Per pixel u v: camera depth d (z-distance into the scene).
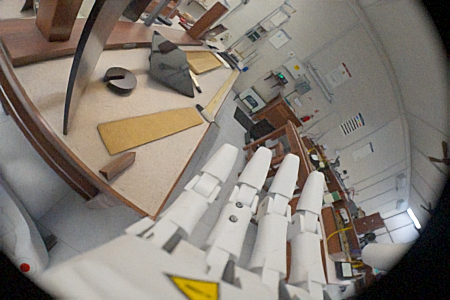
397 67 1.842
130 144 0.233
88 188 0.397
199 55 0.776
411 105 1.913
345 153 3.393
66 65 0.219
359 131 2.977
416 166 2.335
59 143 0.155
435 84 1.047
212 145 1.736
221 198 1.315
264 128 2.536
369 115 2.703
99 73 0.270
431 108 1.316
